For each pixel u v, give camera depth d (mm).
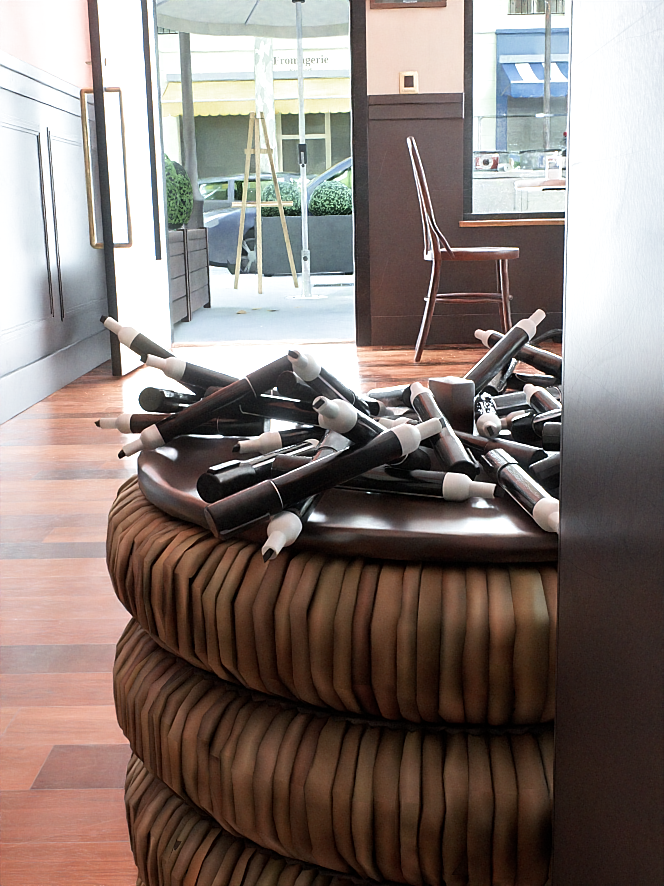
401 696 506
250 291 9177
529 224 5005
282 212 9186
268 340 5484
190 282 6710
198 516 578
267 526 542
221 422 743
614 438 334
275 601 527
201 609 554
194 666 611
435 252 4490
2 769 1235
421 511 551
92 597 1793
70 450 2952
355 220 5034
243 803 557
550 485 573
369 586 515
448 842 513
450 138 4956
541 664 494
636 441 308
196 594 556
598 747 365
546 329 5121
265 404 717
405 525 527
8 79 3504
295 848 548
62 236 4174
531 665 494
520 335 770
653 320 288
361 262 5071
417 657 501
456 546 508
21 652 1570
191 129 11323
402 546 513
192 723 584
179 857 621
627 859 328
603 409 348
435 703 503
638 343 304
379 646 505
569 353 400
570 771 414
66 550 2053
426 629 497
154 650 653
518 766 517
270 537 505
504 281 4510
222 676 561
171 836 643
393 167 4986
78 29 4491
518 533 510
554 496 574
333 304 7625
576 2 385
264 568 541
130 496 683
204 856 609
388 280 5096
